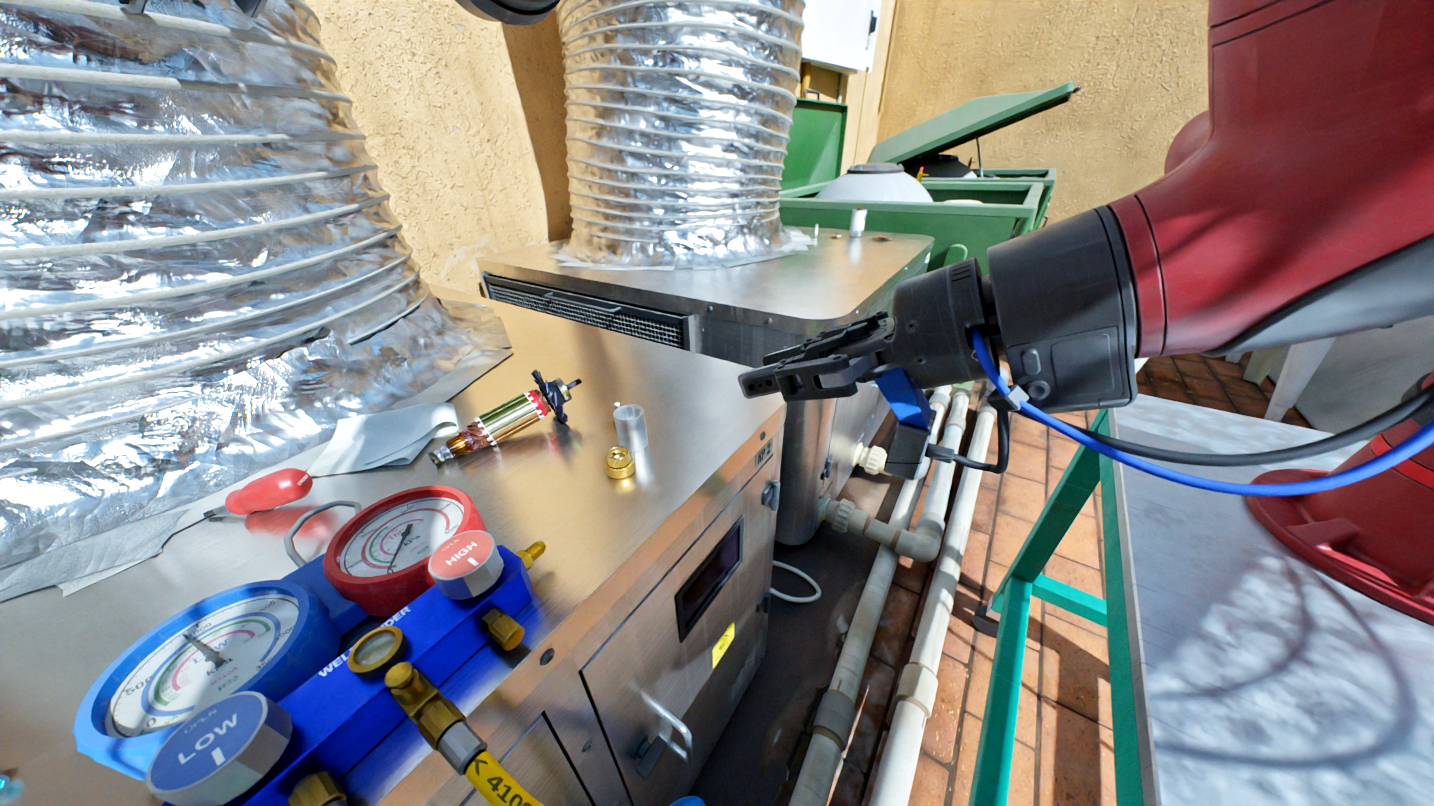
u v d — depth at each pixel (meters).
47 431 0.362
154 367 0.394
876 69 3.121
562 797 0.358
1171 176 0.191
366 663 0.232
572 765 0.367
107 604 0.310
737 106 1.047
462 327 0.757
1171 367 1.925
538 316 0.830
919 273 1.297
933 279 0.251
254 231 0.436
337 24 1.012
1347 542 0.356
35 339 0.347
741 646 0.692
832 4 2.148
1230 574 0.353
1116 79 2.686
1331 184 0.151
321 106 0.516
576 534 0.352
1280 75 0.150
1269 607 0.327
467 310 0.871
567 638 0.297
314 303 0.496
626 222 1.168
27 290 0.337
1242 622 0.318
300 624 0.248
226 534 0.365
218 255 0.418
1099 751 0.738
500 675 0.259
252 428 0.447
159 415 0.401
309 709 0.214
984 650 0.890
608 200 1.160
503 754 0.280
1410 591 0.324
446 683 0.256
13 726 0.244
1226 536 0.385
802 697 0.825
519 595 0.289
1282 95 0.152
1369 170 0.145
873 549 1.119
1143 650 0.303
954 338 0.239
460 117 1.274
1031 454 1.432
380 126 1.130
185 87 0.383
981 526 1.174
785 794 0.704
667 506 0.376
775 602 0.998
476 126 1.315
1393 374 1.421
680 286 0.978
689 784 0.681
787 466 0.974
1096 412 1.635
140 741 0.200
